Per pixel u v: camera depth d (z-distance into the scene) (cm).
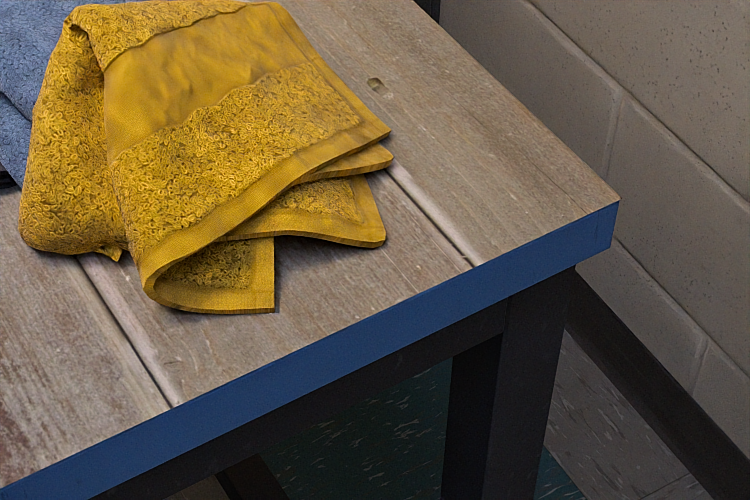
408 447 159.7
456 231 58.6
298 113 59.0
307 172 56.4
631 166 146.4
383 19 69.0
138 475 55.3
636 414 163.5
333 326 54.8
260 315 55.2
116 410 51.7
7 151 58.0
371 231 57.7
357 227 57.5
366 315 55.2
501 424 70.3
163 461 53.8
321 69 62.6
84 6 54.8
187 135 55.1
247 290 55.2
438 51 67.3
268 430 58.4
